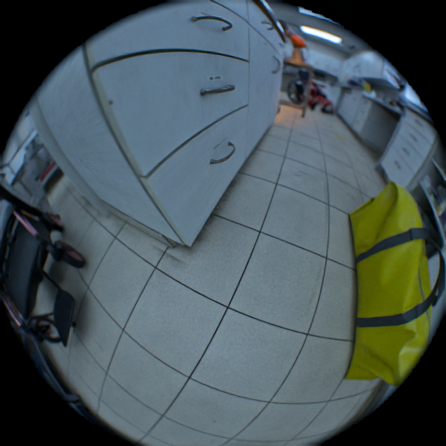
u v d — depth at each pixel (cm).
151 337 34.6
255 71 26.6
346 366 21.7
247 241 50.9
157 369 28.4
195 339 35.1
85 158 19.0
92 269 46.3
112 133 10.1
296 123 115.6
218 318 38.5
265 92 44.1
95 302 38.9
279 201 59.5
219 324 37.7
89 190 45.1
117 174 18.4
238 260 47.6
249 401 21.8
